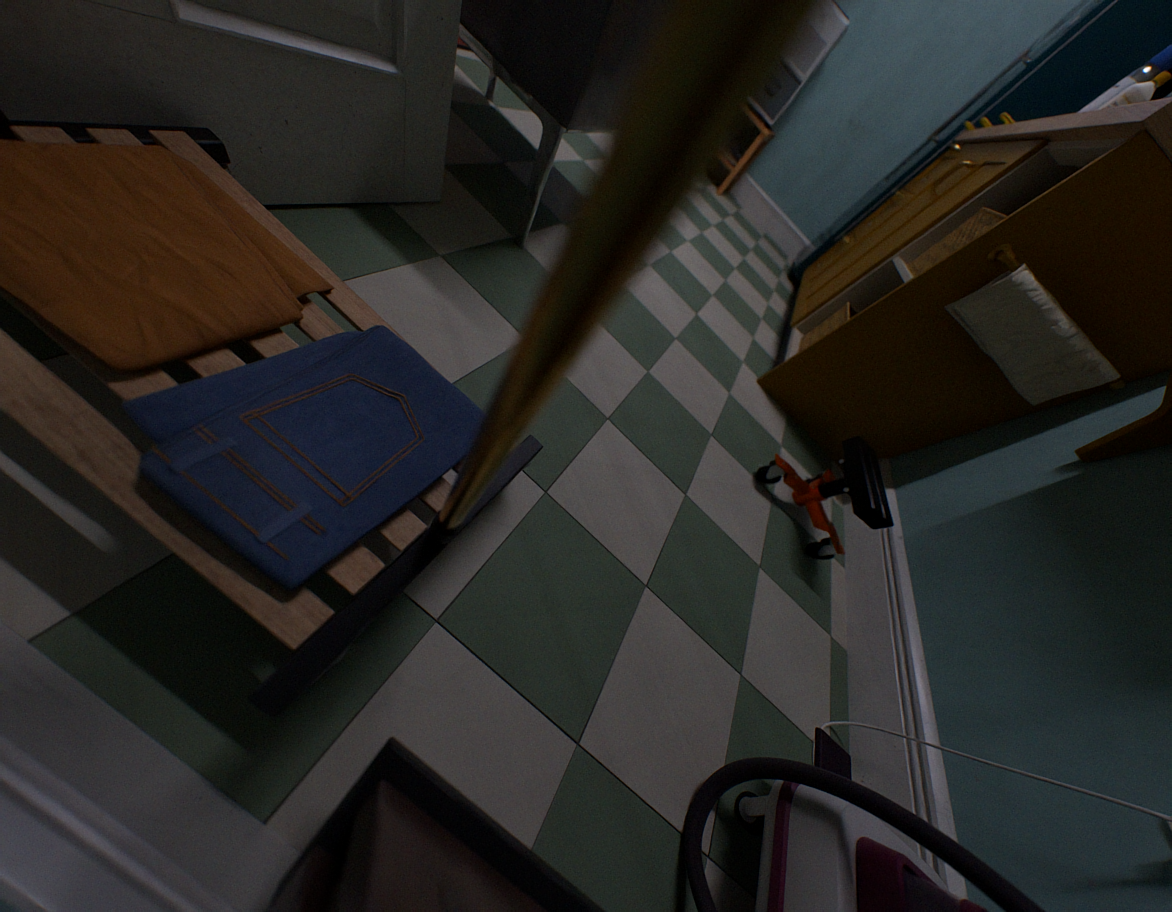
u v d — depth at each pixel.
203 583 0.371
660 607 0.653
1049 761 0.548
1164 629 0.556
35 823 0.202
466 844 0.268
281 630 0.282
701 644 0.662
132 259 0.324
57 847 0.201
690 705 0.594
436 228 0.807
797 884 0.402
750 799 0.539
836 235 2.078
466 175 0.967
